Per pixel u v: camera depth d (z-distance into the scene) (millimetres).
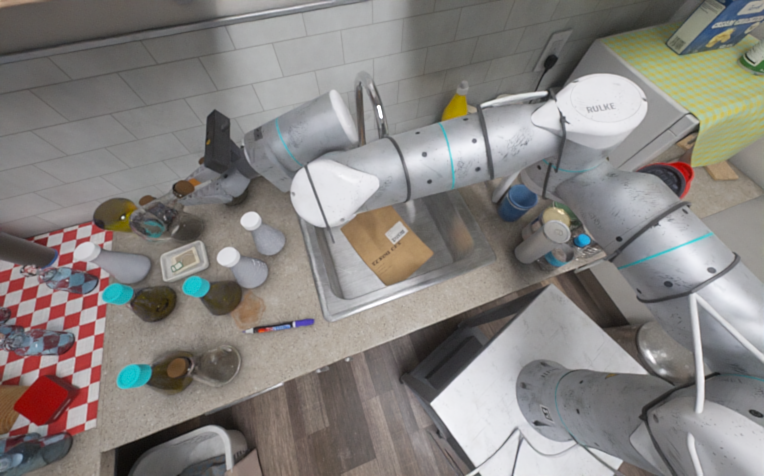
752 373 286
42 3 409
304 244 762
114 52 482
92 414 579
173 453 1171
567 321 672
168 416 580
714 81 678
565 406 468
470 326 1313
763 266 916
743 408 257
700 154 765
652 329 1179
